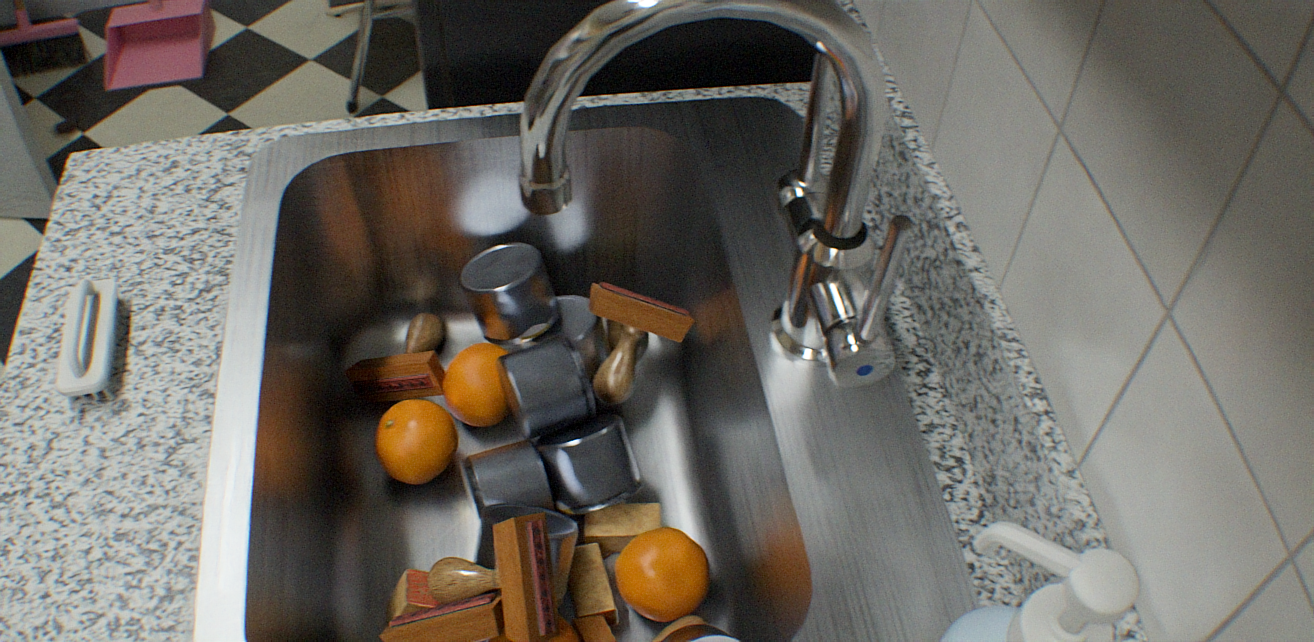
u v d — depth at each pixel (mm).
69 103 2218
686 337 805
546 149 470
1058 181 457
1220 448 353
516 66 761
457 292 823
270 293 631
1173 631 388
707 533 725
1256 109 312
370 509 737
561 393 706
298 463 646
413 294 818
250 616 504
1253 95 313
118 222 669
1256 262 323
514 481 689
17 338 604
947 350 580
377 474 756
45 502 532
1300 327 303
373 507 738
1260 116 311
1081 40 419
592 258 817
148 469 548
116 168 704
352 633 672
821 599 507
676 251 790
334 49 2329
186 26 2366
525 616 594
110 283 609
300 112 2183
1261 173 315
